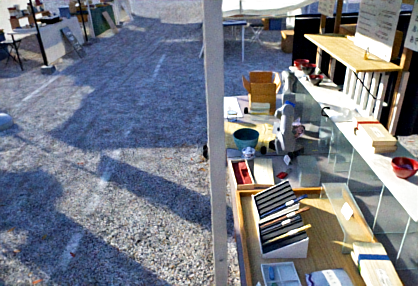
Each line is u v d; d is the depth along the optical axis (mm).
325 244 1394
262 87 2626
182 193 2865
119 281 2085
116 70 6453
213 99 615
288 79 1979
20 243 2415
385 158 1469
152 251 2302
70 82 5865
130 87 5511
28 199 2865
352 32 2350
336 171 1893
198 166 3262
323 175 1861
